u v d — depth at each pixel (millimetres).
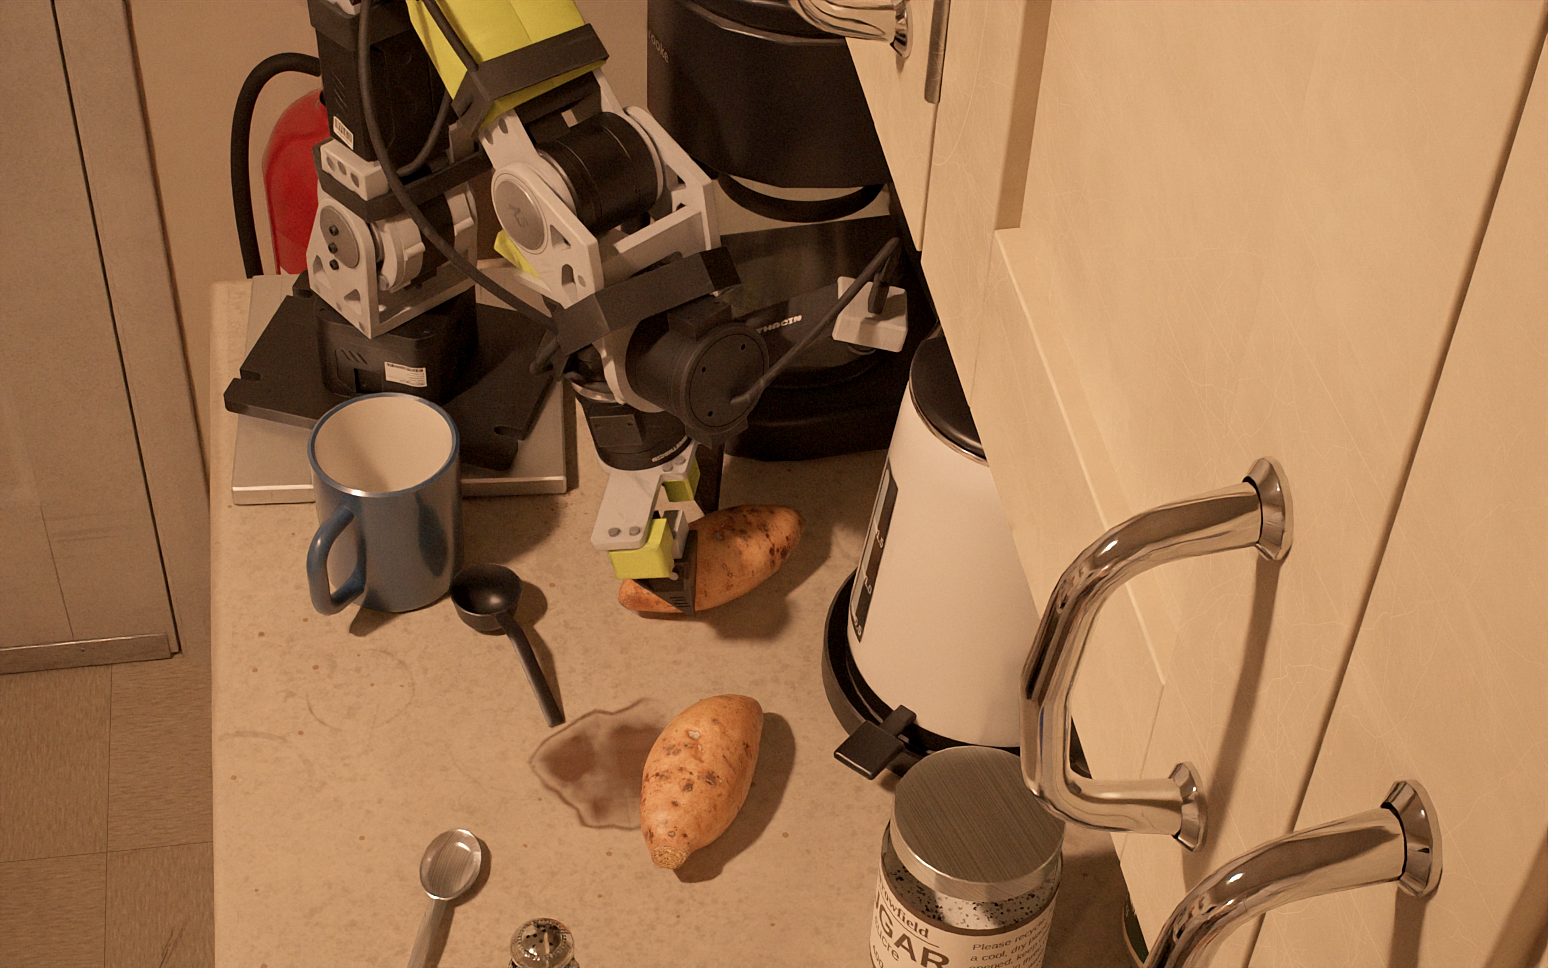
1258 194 483
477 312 1459
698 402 1145
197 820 2335
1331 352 432
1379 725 425
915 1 738
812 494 1391
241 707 1264
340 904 1177
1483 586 378
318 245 1344
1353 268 418
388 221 1291
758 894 1190
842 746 1207
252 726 1255
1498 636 374
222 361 1456
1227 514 463
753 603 1329
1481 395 372
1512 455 363
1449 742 396
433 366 1373
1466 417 378
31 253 2083
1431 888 406
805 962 1163
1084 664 618
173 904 2264
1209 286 518
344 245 1314
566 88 1151
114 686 2452
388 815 1217
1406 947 421
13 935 2231
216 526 1358
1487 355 369
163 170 2042
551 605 1323
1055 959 1168
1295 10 454
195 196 2067
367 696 1272
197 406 2239
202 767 2382
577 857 1203
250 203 1951
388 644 1299
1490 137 360
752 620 1320
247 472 1368
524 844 1207
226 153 2040
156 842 2315
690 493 1244
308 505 1371
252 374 1417
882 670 1228
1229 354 510
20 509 2299
